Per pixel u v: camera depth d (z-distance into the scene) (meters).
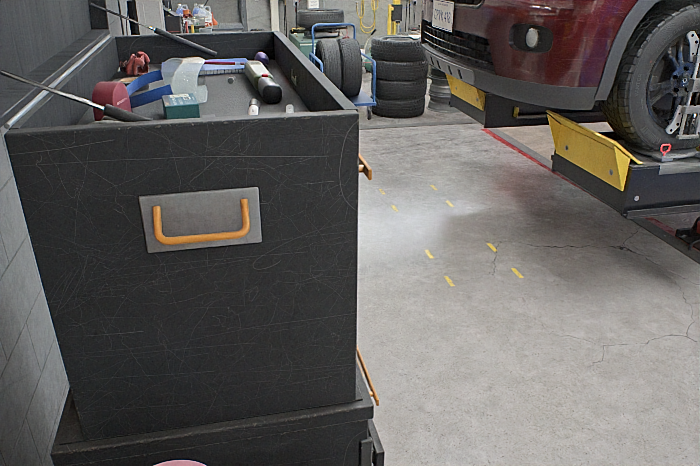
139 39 1.455
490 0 2.811
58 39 1.106
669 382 2.461
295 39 7.983
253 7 8.478
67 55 1.066
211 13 8.381
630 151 2.893
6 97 0.752
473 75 3.065
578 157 3.069
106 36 1.401
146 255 0.764
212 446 0.920
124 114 0.708
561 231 3.814
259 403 0.914
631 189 2.728
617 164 2.684
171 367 0.848
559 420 2.260
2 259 1.641
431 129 5.993
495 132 5.902
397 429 2.217
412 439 2.171
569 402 2.352
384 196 4.336
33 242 0.721
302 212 0.789
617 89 2.739
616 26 2.529
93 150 0.690
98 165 0.699
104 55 1.274
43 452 1.806
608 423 2.244
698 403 2.341
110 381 0.834
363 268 3.349
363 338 2.742
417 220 3.953
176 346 0.834
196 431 0.900
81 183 0.704
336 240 0.820
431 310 2.961
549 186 4.554
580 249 3.583
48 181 0.693
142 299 0.790
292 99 1.126
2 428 1.517
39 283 1.944
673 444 2.142
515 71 2.779
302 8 8.642
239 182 0.750
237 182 0.750
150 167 0.715
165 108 0.942
